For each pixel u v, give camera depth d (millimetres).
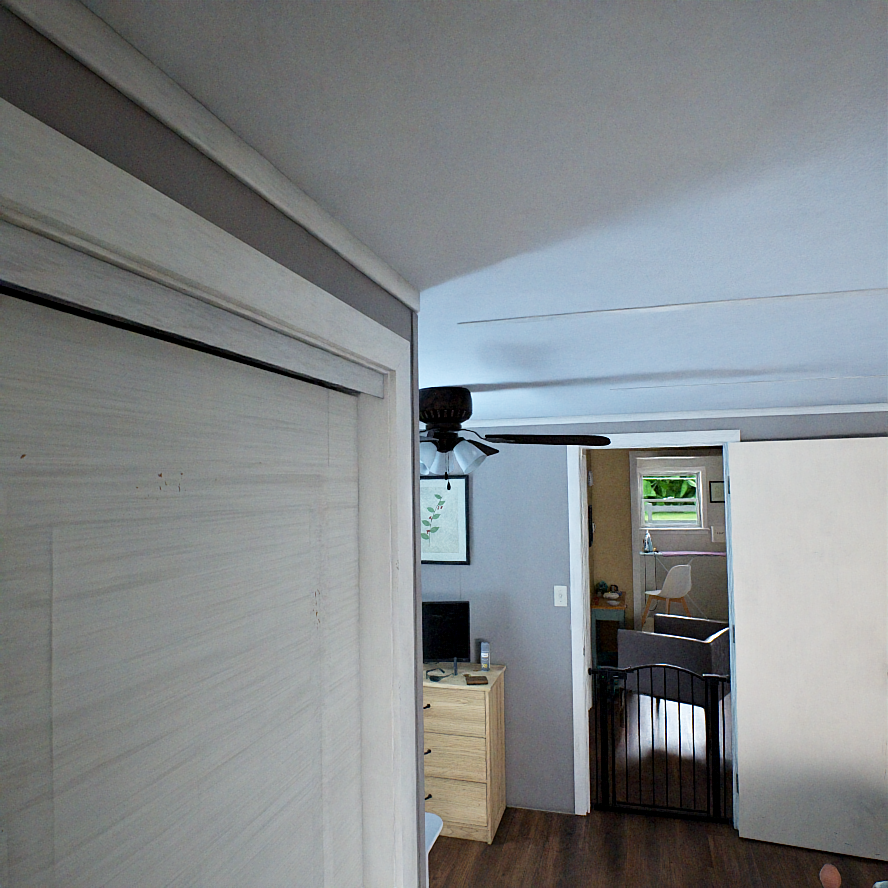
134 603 552
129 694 541
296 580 823
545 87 553
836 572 3008
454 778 3221
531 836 3210
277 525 784
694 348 1711
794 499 3102
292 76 531
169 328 540
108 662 521
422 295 1186
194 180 567
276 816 754
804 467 3090
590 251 965
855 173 711
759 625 3137
